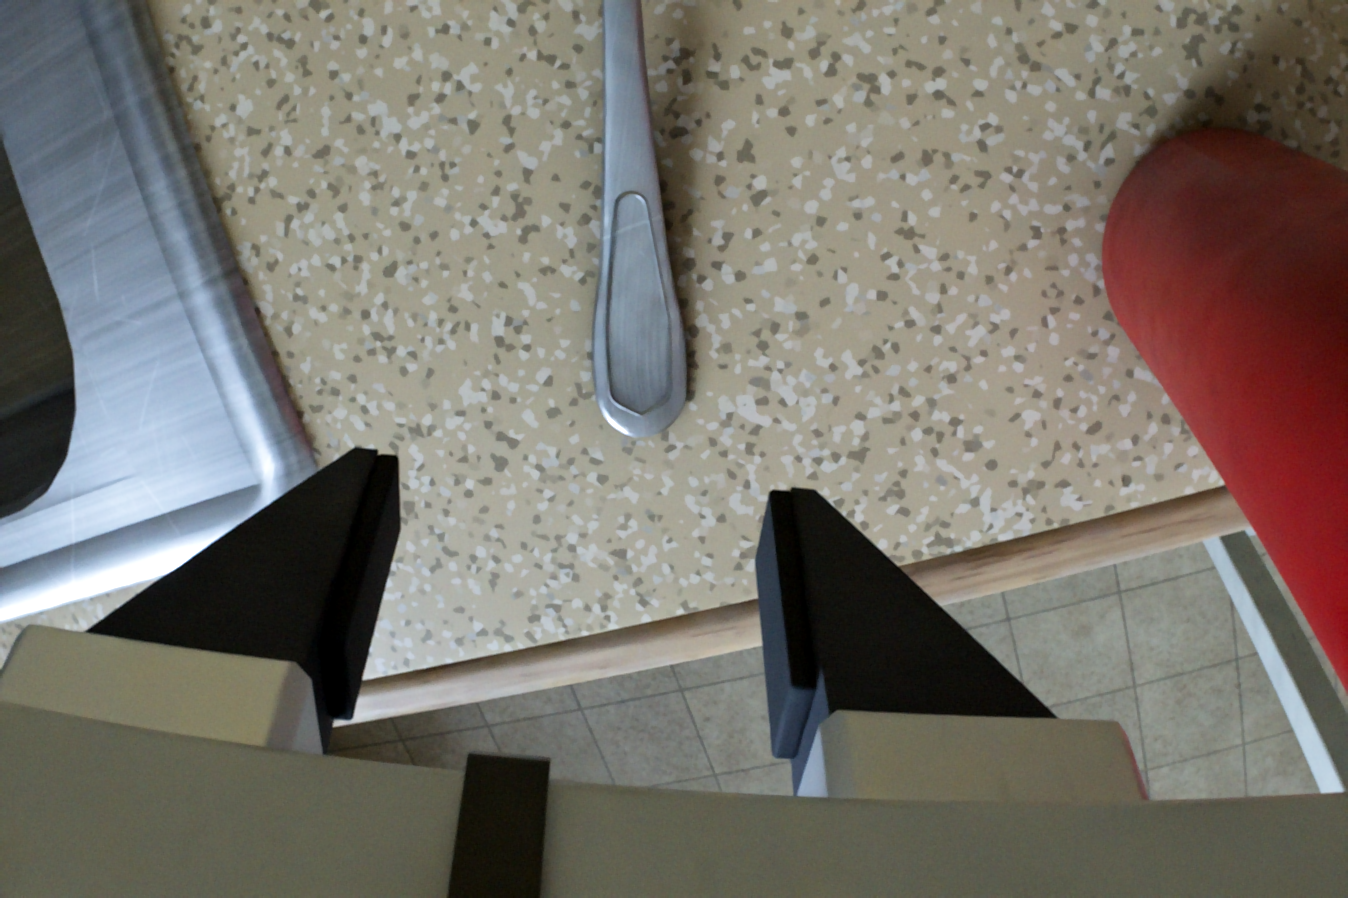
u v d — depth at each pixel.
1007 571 0.260
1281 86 0.207
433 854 0.054
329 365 0.265
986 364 0.241
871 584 0.097
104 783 0.053
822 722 0.081
